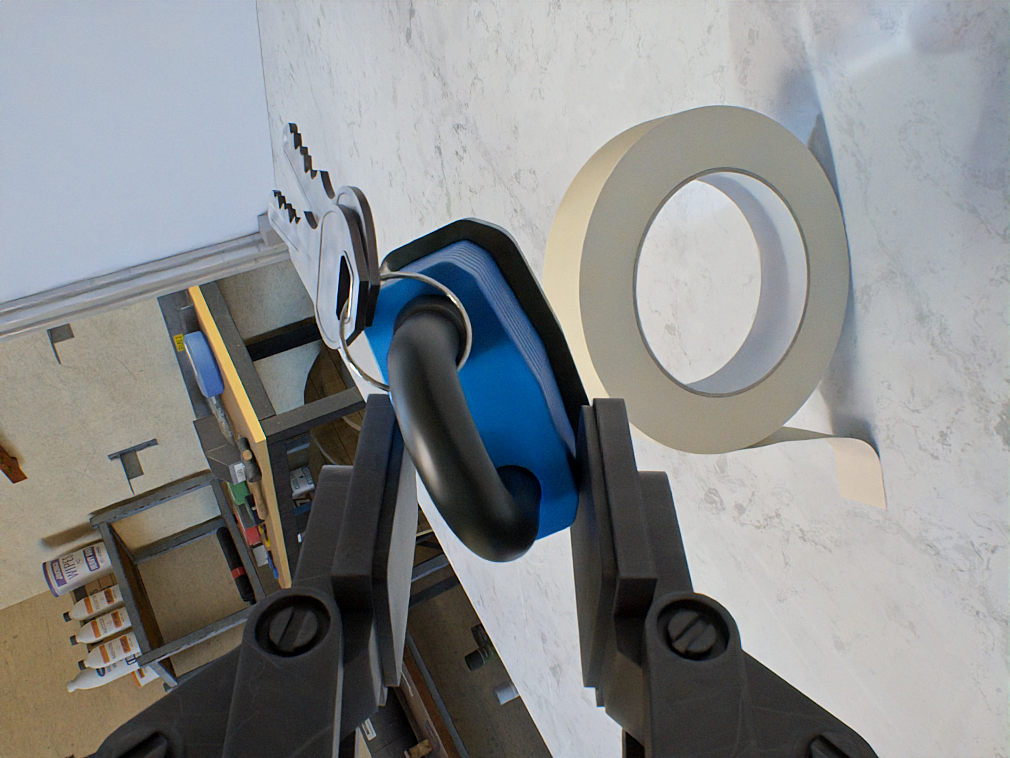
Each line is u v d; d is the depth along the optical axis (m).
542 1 0.351
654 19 0.294
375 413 0.130
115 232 0.880
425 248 0.151
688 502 0.388
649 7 0.294
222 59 0.778
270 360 2.568
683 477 0.385
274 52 0.753
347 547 0.108
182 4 0.715
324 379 2.251
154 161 0.832
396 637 0.120
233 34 0.763
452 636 3.316
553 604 0.606
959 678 0.274
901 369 0.251
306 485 3.050
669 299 0.345
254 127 0.862
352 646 0.105
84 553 2.753
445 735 2.629
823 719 0.099
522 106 0.396
